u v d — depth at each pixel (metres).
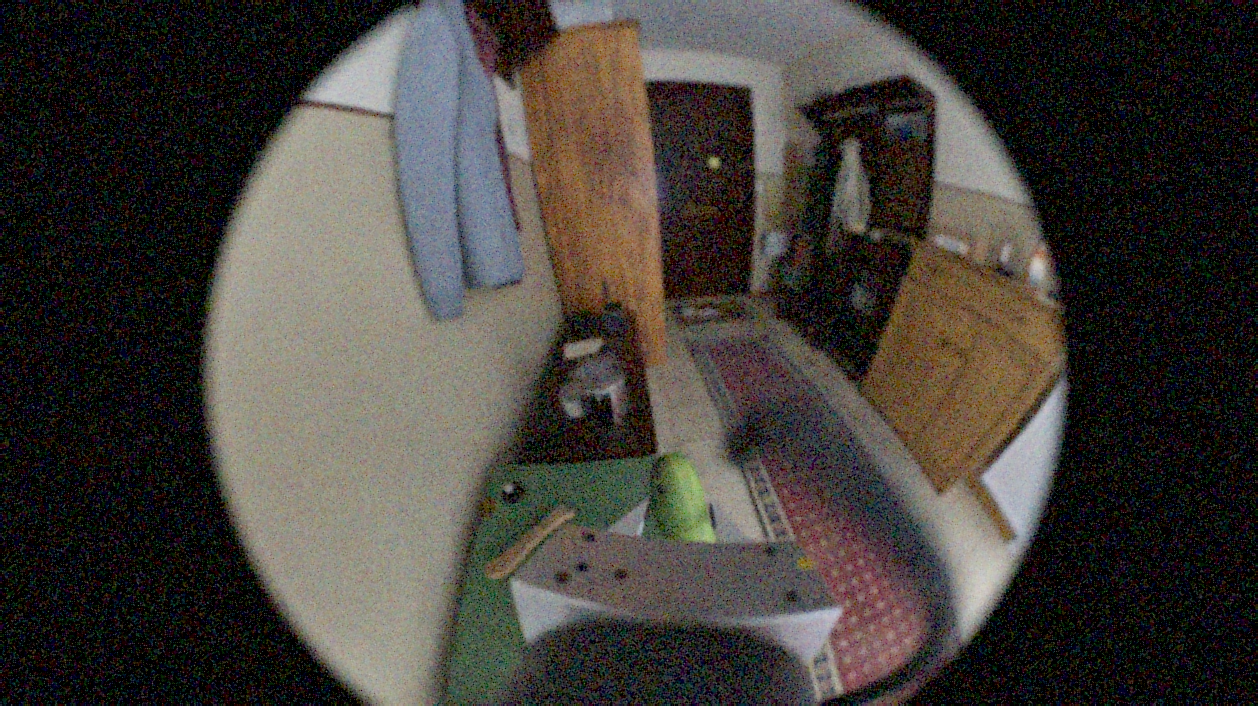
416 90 0.172
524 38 0.443
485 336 0.602
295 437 0.126
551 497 0.429
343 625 0.086
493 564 0.303
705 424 1.238
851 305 1.301
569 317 1.426
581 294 1.350
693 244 2.244
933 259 0.587
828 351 1.515
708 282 2.472
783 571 0.085
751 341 1.798
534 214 1.003
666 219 2.086
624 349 1.014
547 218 1.093
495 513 0.400
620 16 0.685
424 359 0.376
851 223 1.156
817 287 1.823
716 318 2.142
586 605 0.072
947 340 0.581
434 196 0.282
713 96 1.388
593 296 1.363
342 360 0.206
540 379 0.974
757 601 0.070
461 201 0.327
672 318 2.237
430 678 0.141
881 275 1.152
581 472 0.472
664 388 1.494
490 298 0.636
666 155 1.744
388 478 0.254
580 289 1.333
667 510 0.184
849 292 1.463
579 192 1.034
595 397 0.562
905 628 0.292
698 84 1.313
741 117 1.495
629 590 0.082
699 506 0.186
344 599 0.109
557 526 0.375
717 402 1.336
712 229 2.153
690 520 0.177
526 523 0.385
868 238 0.951
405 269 0.324
